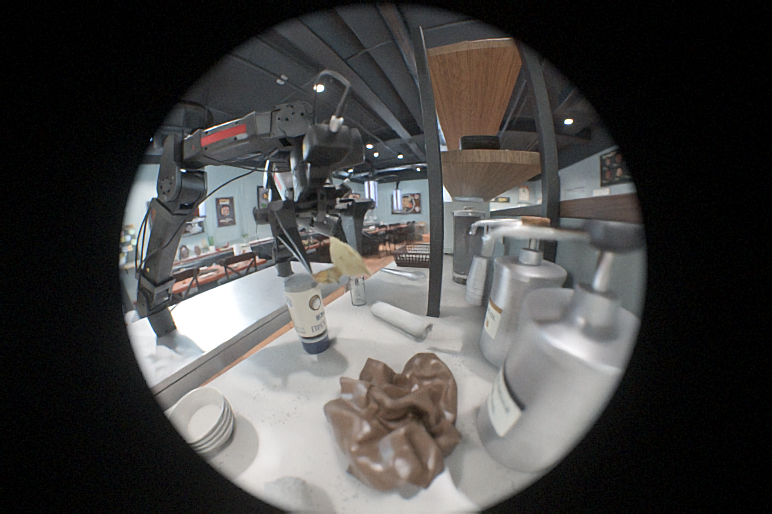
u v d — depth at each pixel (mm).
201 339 222
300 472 84
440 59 214
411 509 59
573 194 2853
